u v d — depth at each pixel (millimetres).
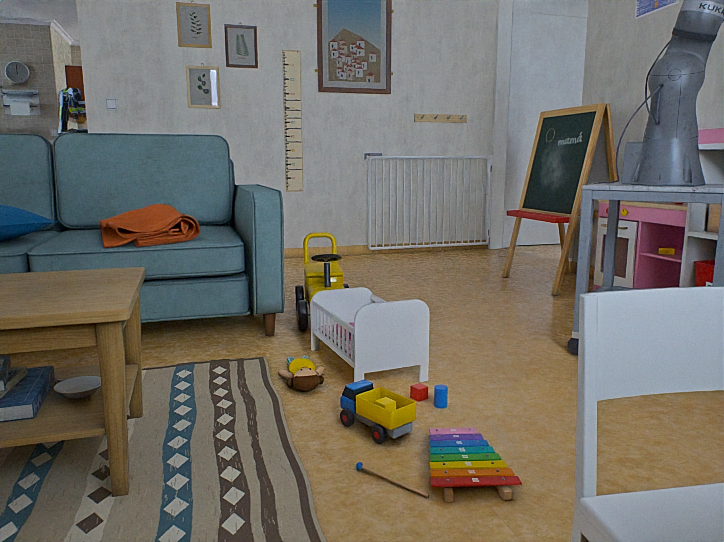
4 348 1118
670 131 1939
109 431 1202
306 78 4176
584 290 2094
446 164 4600
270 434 1504
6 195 2486
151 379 1893
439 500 1231
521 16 4557
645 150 2013
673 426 1572
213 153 2719
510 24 4501
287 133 4195
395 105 4397
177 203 2684
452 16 4400
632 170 2055
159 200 2662
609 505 733
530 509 1198
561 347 2244
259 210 2230
